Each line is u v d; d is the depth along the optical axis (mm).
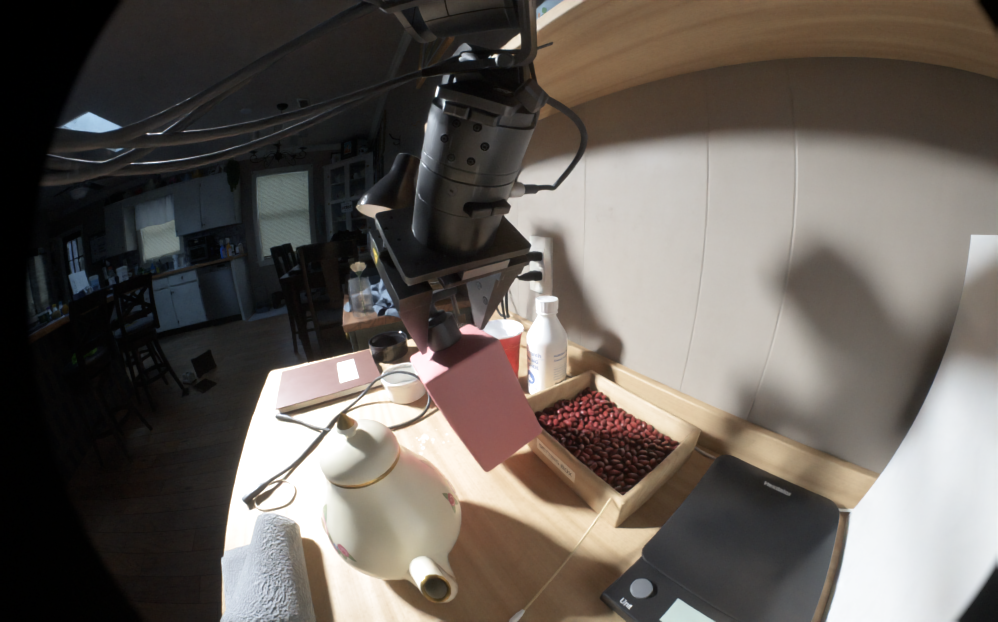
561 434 338
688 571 143
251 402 1187
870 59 94
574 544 205
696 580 134
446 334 237
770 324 252
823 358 205
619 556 188
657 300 369
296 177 3062
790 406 236
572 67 276
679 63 236
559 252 512
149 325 739
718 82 233
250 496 161
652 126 318
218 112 1161
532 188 196
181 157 1414
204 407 960
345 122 2599
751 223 253
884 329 150
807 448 210
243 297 2568
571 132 431
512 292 670
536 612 138
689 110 273
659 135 314
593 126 393
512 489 271
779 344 246
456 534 176
